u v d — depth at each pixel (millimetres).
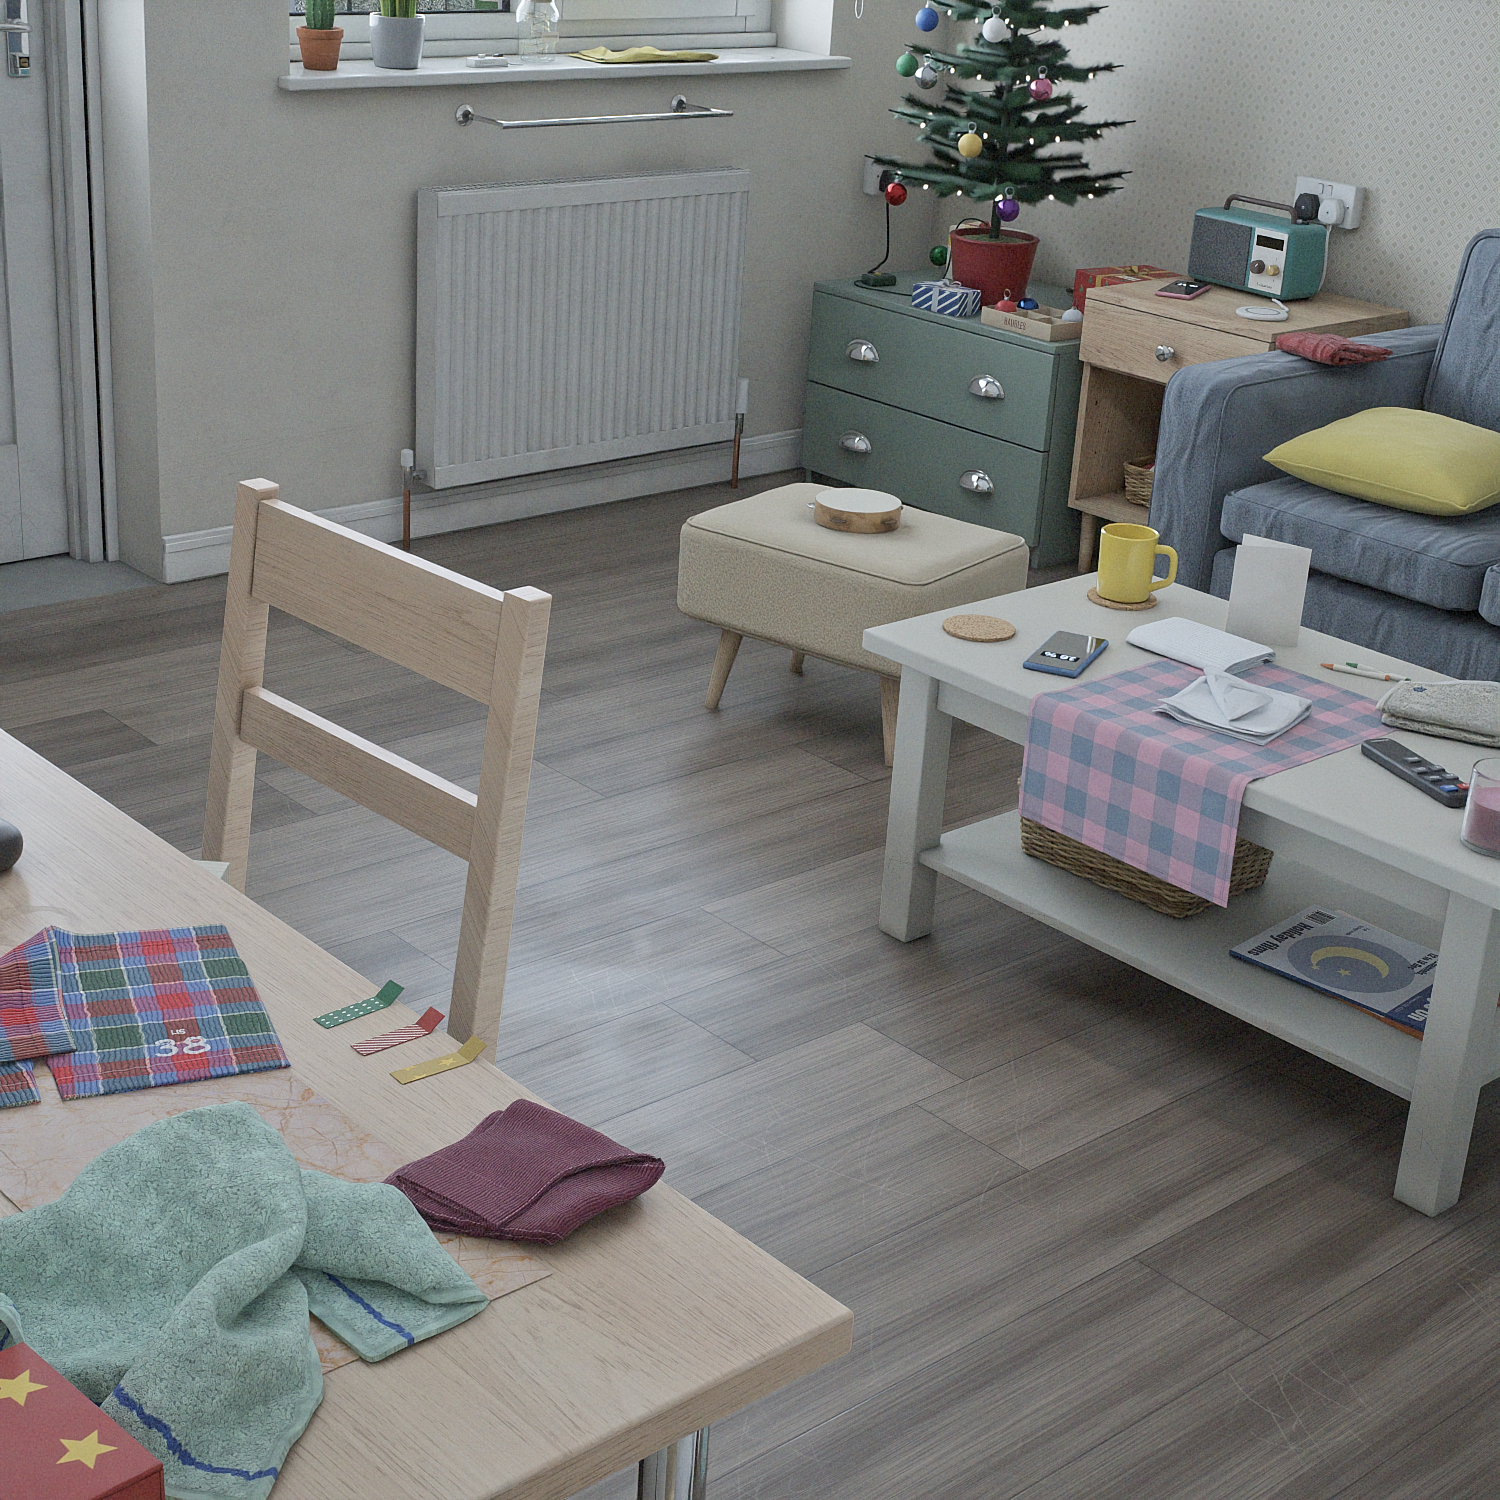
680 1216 1373
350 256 4691
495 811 1993
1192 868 2890
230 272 4525
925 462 5211
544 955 3276
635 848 3621
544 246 4875
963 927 3434
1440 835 2698
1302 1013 2946
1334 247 4925
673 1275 1318
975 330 5022
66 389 4620
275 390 4674
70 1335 1210
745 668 4386
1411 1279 2669
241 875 2311
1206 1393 2455
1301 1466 2355
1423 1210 2794
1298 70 4901
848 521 3986
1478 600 3869
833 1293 2580
